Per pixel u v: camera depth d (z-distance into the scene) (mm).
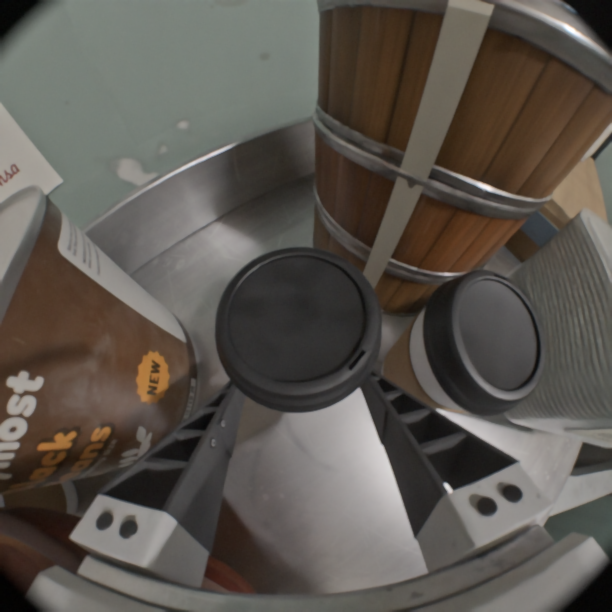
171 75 119
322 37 63
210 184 205
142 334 105
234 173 212
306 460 141
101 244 165
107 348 76
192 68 124
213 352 178
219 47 120
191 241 233
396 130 68
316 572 100
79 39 58
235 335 73
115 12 58
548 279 87
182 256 224
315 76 191
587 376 50
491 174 61
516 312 73
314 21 132
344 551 107
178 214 206
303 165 261
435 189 77
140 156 159
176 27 89
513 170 56
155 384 109
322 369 66
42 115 76
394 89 56
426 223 95
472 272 79
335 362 67
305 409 70
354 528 116
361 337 70
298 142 227
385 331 183
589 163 350
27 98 61
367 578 95
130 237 184
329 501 126
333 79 72
